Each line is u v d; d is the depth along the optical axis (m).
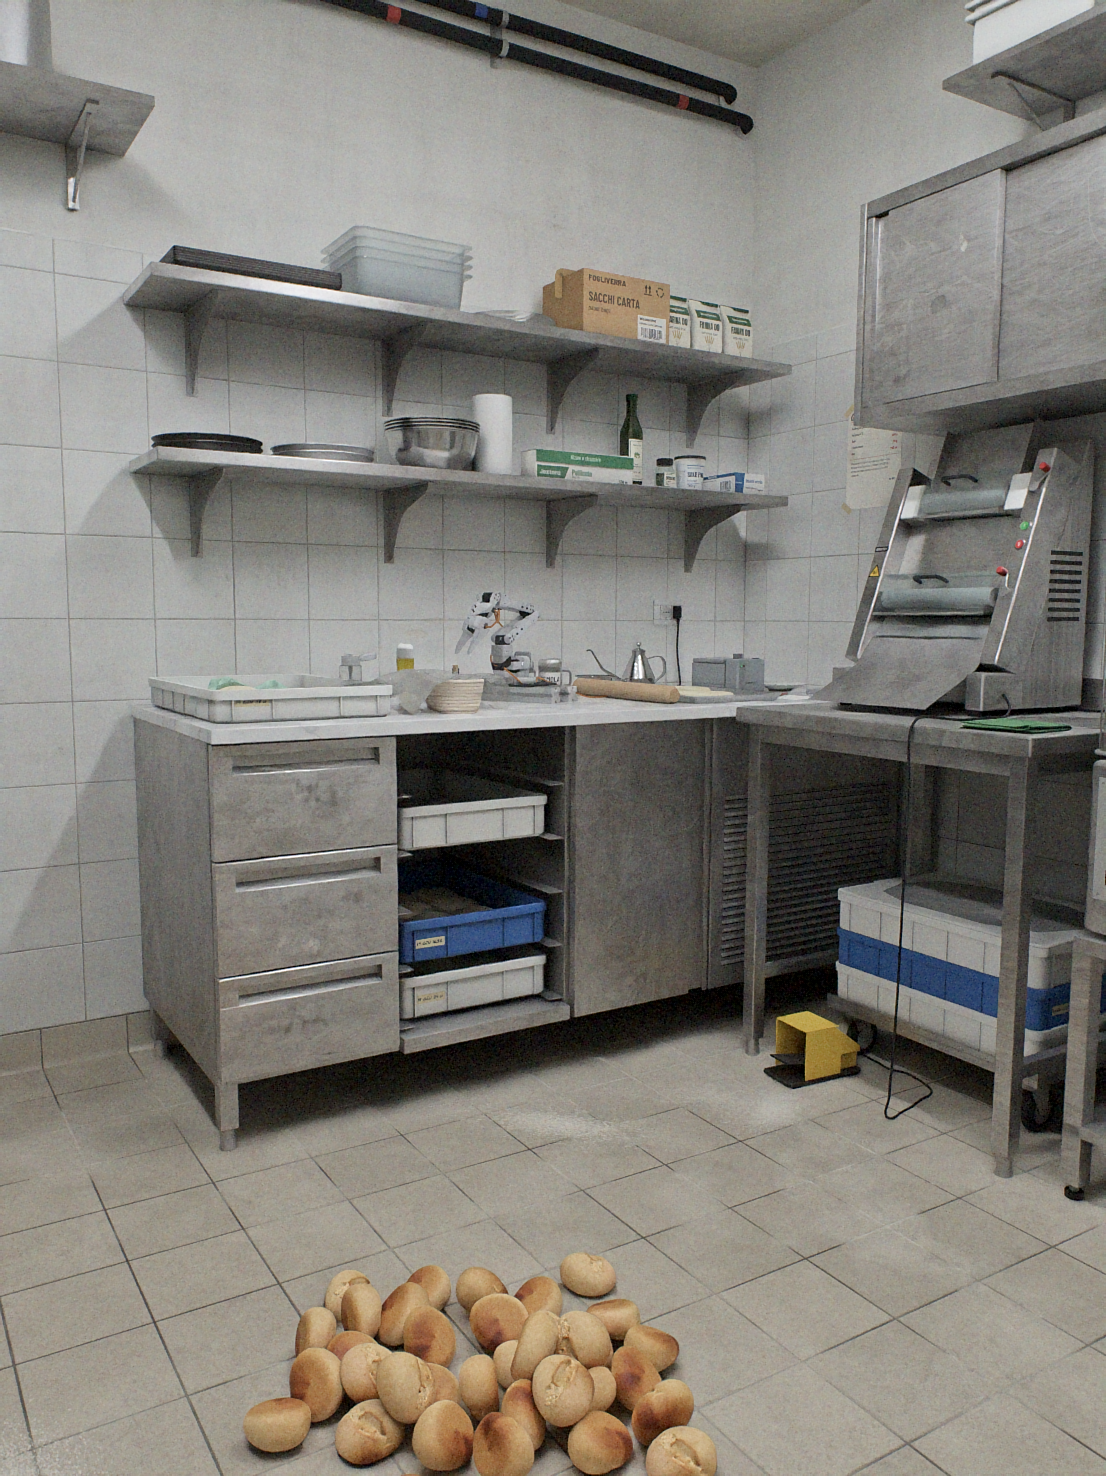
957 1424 1.603
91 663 2.821
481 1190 2.251
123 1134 2.486
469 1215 2.157
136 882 2.929
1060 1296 1.907
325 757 2.414
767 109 3.690
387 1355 1.629
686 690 3.226
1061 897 2.937
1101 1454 1.546
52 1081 2.768
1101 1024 2.559
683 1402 1.536
